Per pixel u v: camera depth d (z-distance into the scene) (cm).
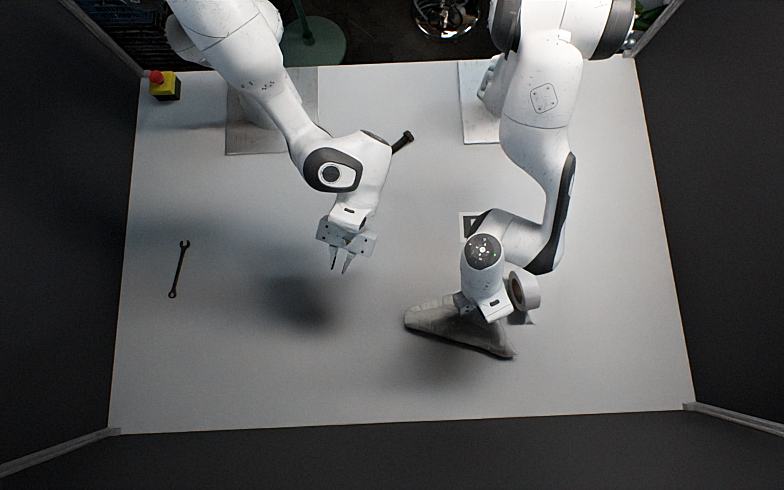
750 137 87.0
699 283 103.6
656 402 106.6
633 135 121.8
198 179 119.8
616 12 57.1
